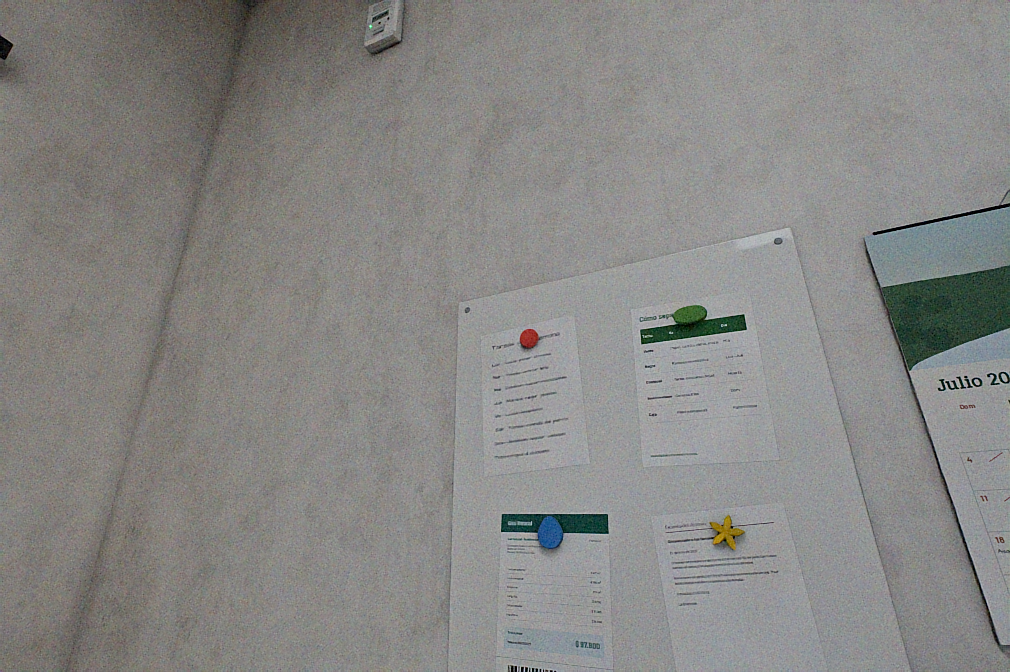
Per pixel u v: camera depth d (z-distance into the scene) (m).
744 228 0.712
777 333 0.639
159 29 1.330
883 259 0.618
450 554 0.715
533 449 0.713
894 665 0.489
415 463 0.790
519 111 0.974
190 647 0.837
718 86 0.813
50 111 1.068
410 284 0.928
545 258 0.829
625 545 0.622
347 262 1.017
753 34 0.822
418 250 0.950
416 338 0.877
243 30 1.592
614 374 0.705
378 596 0.736
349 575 0.767
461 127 1.024
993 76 0.651
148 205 1.221
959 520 0.506
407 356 0.871
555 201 0.862
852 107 0.712
